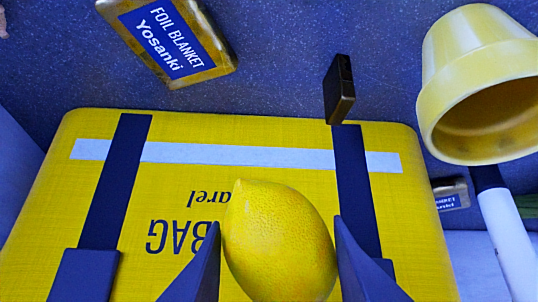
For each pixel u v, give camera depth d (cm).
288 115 38.7
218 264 18.7
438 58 25.9
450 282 29.8
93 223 30.2
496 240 31.8
